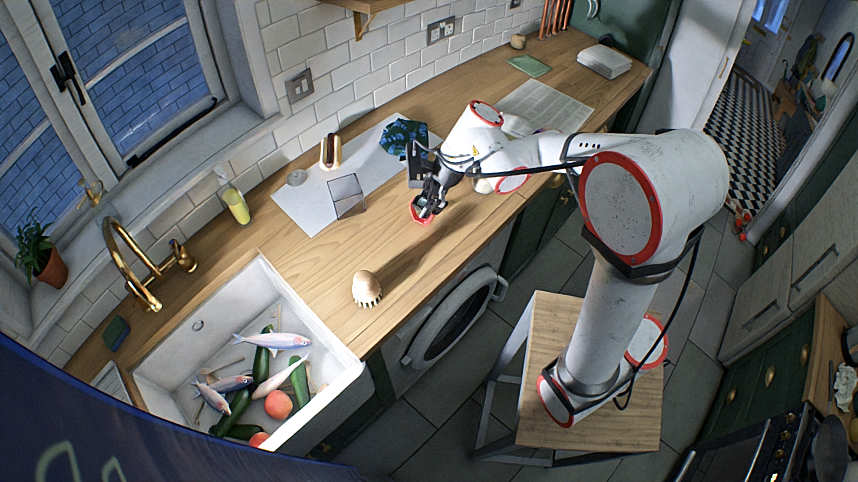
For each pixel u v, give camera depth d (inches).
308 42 35.07
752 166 105.20
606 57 58.60
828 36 79.24
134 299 28.17
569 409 22.49
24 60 13.70
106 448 3.35
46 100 18.27
